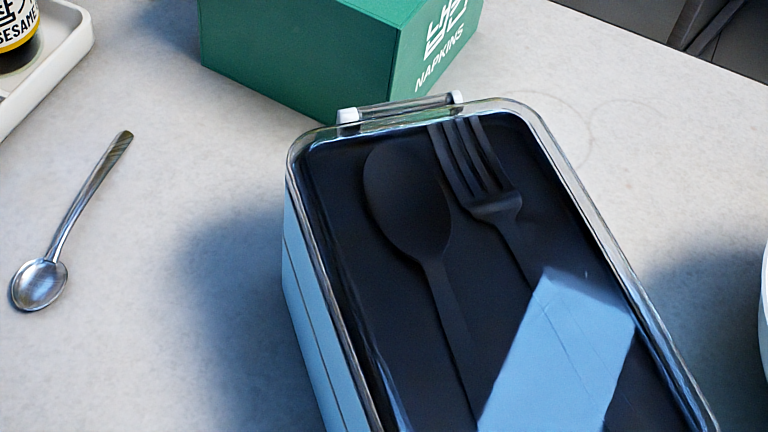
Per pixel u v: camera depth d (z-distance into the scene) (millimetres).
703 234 490
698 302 462
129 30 531
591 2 1832
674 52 580
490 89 538
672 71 569
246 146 488
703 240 487
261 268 442
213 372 405
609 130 529
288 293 416
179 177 470
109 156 466
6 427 378
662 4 1858
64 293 420
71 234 440
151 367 403
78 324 411
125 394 394
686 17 1452
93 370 399
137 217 451
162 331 414
